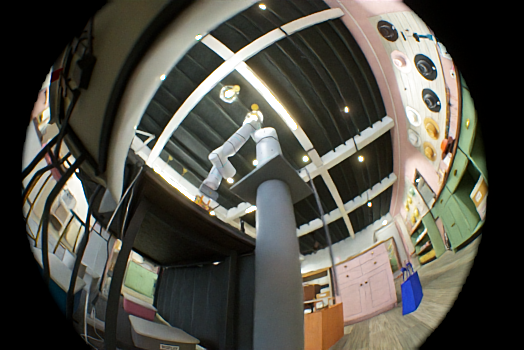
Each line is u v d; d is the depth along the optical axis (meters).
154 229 0.766
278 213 0.405
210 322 0.601
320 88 1.930
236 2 0.053
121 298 0.766
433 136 0.702
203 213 0.617
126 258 0.334
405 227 2.671
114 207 0.264
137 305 0.641
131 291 1.624
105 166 0.229
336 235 5.160
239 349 0.367
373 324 0.400
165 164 2.984
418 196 1.674
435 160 0.816
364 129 2.305
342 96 1.889
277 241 0.342
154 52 0.066
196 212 0.591
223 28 1.227
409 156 1.717
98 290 0.450
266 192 0.475
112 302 0.161
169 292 1.116
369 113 2.043
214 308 0.679
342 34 1.018
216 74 1.659
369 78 1.536
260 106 2.249
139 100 0.121
